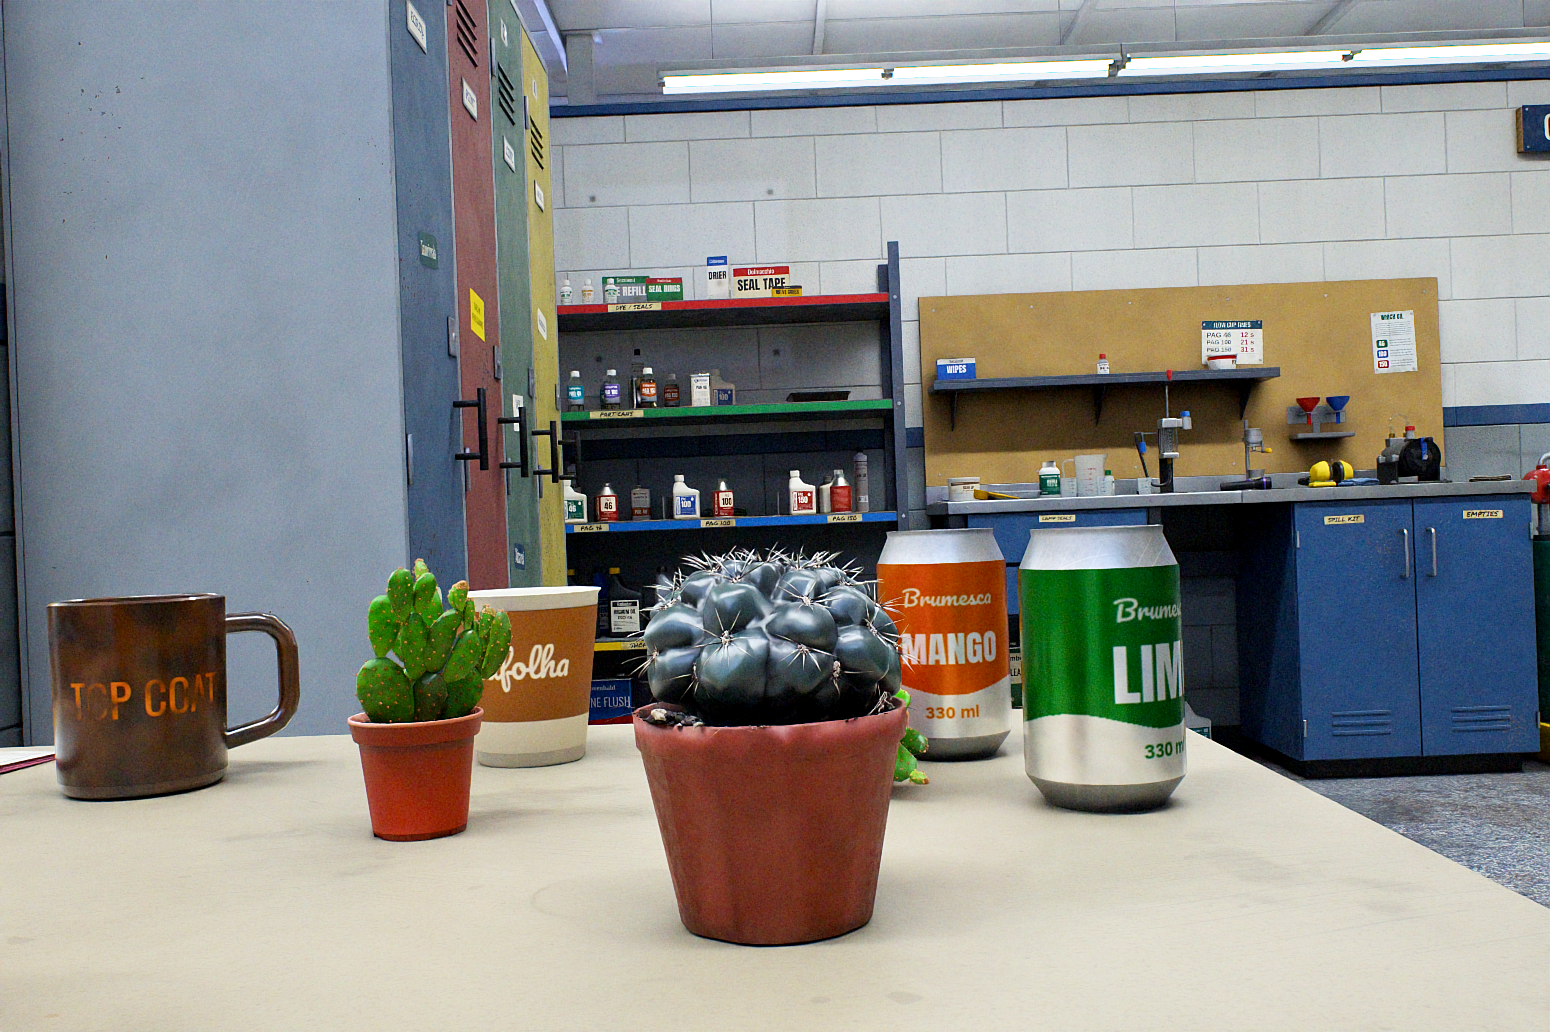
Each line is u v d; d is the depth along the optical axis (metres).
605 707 4.510
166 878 0.507
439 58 1.838
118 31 1.576
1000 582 0.692
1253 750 4.749
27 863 0.540
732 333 4.811
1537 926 0.390
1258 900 0.426
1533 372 4.807
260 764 0.757
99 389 1.577
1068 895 0.440
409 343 1.627
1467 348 4.807
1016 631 4.811
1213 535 4.809
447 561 1.774
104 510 1.577
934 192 4.809
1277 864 0.467
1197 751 0.687
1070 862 0.480
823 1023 0.336
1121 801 0.553
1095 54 7.153
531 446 2.433
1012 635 4.810
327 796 0.656
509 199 2.312
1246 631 4.686
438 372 1.765
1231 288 4.777
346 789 0.672
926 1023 0.334
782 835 0.392
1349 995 0.342
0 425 1.570
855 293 4.810
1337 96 4.806
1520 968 0.356
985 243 4.809
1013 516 4.219
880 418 4.810
